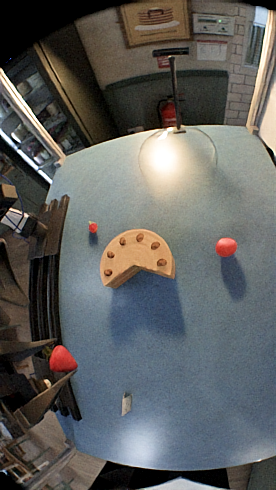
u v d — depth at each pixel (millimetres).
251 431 380
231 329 463
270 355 439
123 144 629
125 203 557
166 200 550
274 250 500
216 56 500
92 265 519
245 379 429
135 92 806
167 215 538
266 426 380
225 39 321
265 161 573
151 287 497
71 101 434
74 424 397
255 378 427
